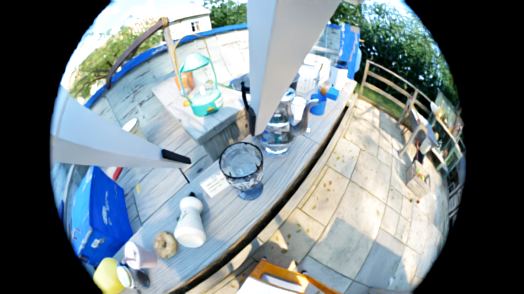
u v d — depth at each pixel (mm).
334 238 871
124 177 642
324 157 1325
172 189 578
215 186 367
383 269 467
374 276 465
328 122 548
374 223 845
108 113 723
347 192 1133
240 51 1572
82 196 186
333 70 700
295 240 928
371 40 1850
